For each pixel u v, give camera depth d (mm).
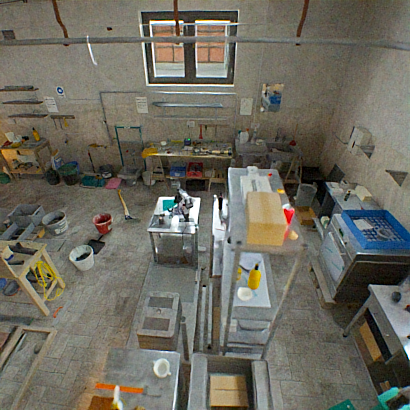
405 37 2655
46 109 4741
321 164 4820
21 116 4689
